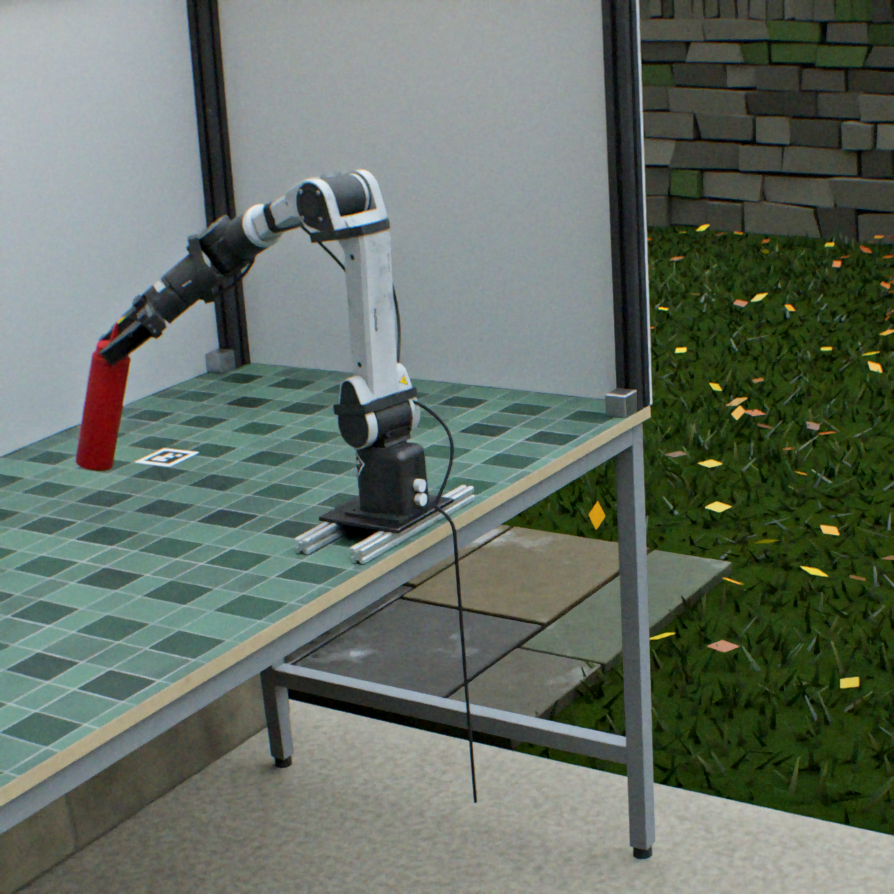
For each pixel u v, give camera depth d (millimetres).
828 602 4416
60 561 2237
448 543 2332
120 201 2822
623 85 2531
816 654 4206
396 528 2212
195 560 2215
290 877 3055
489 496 2390
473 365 2904
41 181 2656
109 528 2346
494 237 2789
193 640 1977
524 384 2868
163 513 2392
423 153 2793
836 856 3048
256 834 3200
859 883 2962
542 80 2637
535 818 3219
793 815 3188
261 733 3584
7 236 2616
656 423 5952
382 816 3247
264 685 3374
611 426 2668
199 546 2262
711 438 5631
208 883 3044
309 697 4062
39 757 1719
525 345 2839
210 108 2920
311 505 2391
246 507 2397
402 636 4324
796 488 5262
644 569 2865
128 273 2873
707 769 3637
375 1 2726
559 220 2719
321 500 2408
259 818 3255
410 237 2868
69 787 1764
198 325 3055
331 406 2844
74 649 1968
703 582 4573
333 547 2235
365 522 2238
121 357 2296
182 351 3030
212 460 2606
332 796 3325
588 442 2606
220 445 2675
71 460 2649
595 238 2700
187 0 2857
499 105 2691
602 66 2578
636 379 2714
